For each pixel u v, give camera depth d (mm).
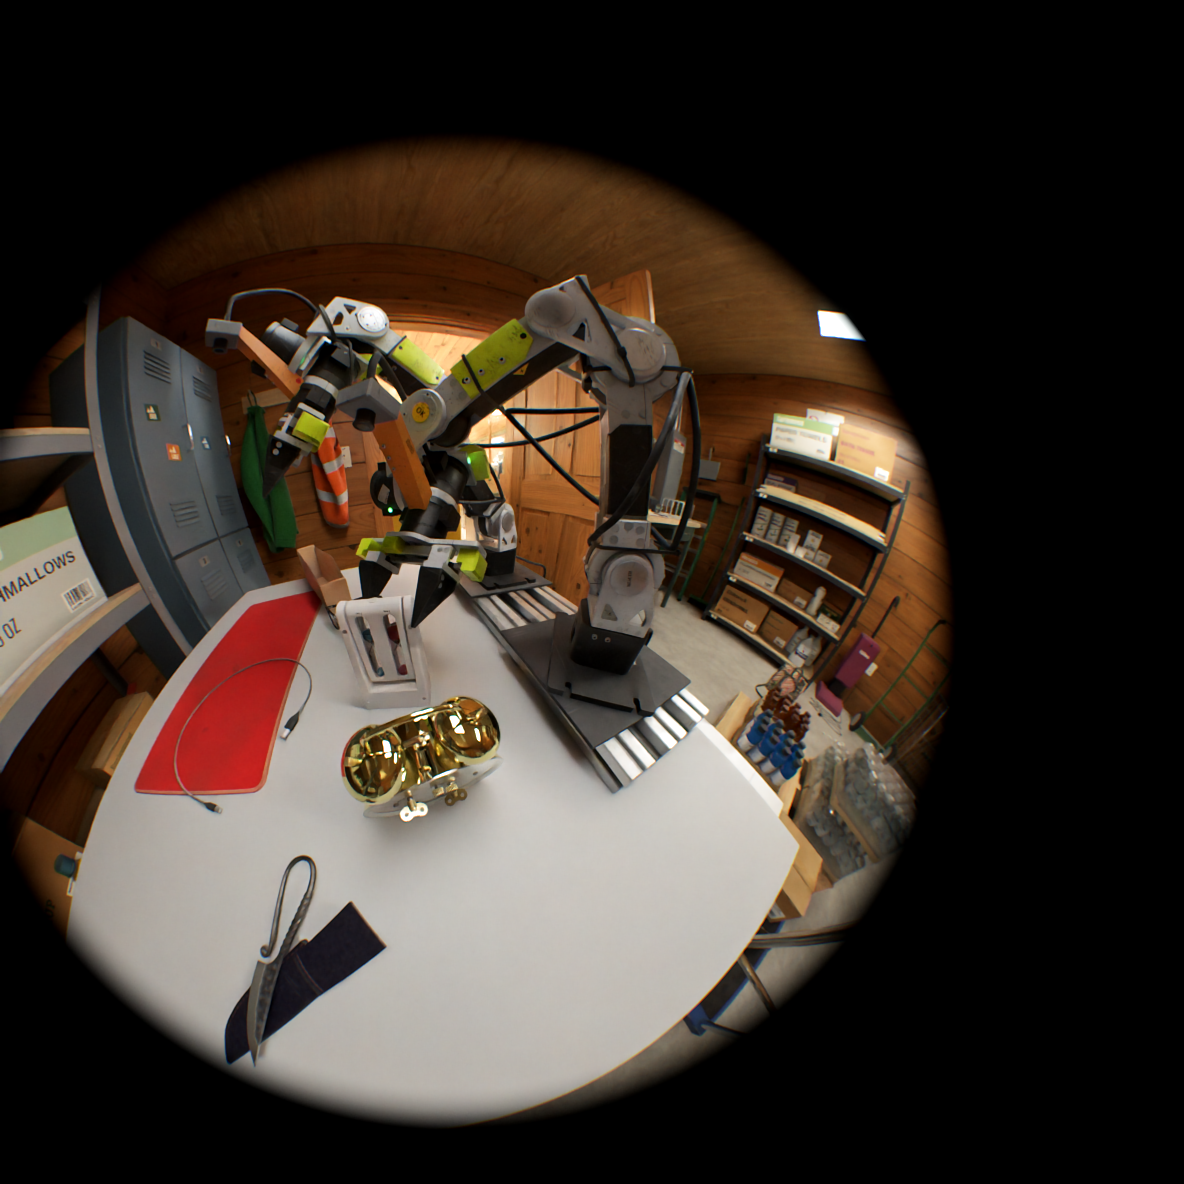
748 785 134
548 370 151
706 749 189
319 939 79
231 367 514
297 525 1128
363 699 297
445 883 132
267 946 63
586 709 218
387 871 138
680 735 179
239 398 634
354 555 1347
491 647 382
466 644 391
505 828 168
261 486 832
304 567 602
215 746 213
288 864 127
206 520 600
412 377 220
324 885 121
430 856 150
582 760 214
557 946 82
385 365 126
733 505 1337
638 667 249
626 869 119
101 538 271
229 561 753
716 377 856
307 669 347
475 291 610
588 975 56
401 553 242
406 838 163
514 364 129
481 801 190
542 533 1311
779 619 1041
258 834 145
